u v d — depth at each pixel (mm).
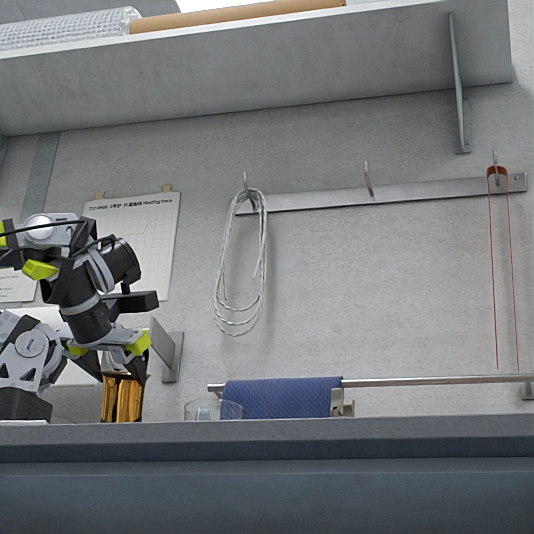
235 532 1241
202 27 1836
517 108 1853
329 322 1720
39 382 1220
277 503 1114
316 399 1562
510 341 1615
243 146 1978
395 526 1161
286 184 1901
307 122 1968
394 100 1939
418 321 1677
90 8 3596
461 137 1804
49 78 1978
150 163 2019
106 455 1059
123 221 1953
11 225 1323
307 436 974
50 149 2110
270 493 1082
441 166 1830
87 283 1319
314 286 1766
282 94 1968
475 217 1754
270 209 1872
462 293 1683
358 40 1817
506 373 1589
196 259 1864
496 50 1813
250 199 1865
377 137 1903
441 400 1593
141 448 1029
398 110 1924
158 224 1927
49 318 1689
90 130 2111
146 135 2062
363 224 1808
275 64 1891
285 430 983
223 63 1900
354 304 1726
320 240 1814
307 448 991
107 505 1175
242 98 1988
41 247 1321
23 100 2047
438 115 1893
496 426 930
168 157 2014
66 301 1314
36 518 1254
